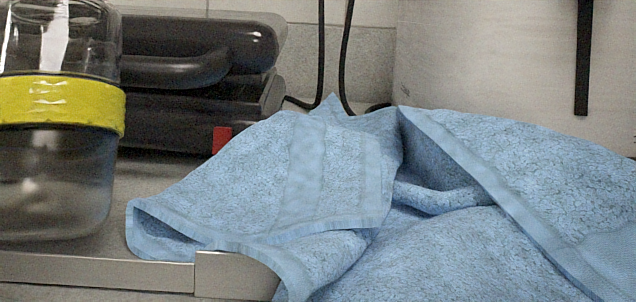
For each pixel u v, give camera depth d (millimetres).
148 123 398
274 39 394
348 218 256
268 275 232
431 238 248
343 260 231
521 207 270
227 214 300
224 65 352
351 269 247
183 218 281
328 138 356
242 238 272
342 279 238
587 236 253
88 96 257
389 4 683
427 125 346
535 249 256
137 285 234
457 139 322
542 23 331
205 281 233
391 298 207
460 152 313
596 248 249
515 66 334
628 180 262
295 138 358
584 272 242
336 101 540
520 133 303
